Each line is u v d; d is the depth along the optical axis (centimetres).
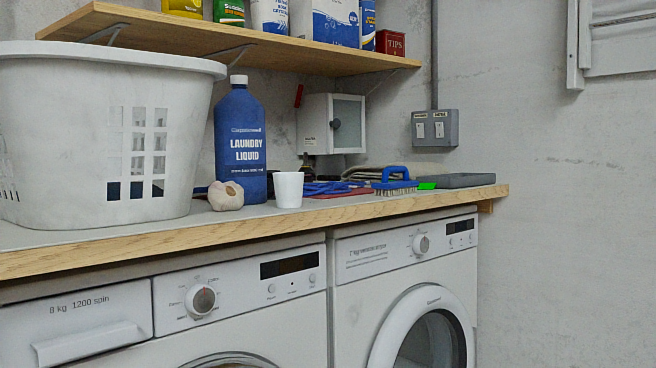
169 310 81.9
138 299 78.2
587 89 132.1
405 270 126.8
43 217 72.1
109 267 76.5
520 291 148.1
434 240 134.7
